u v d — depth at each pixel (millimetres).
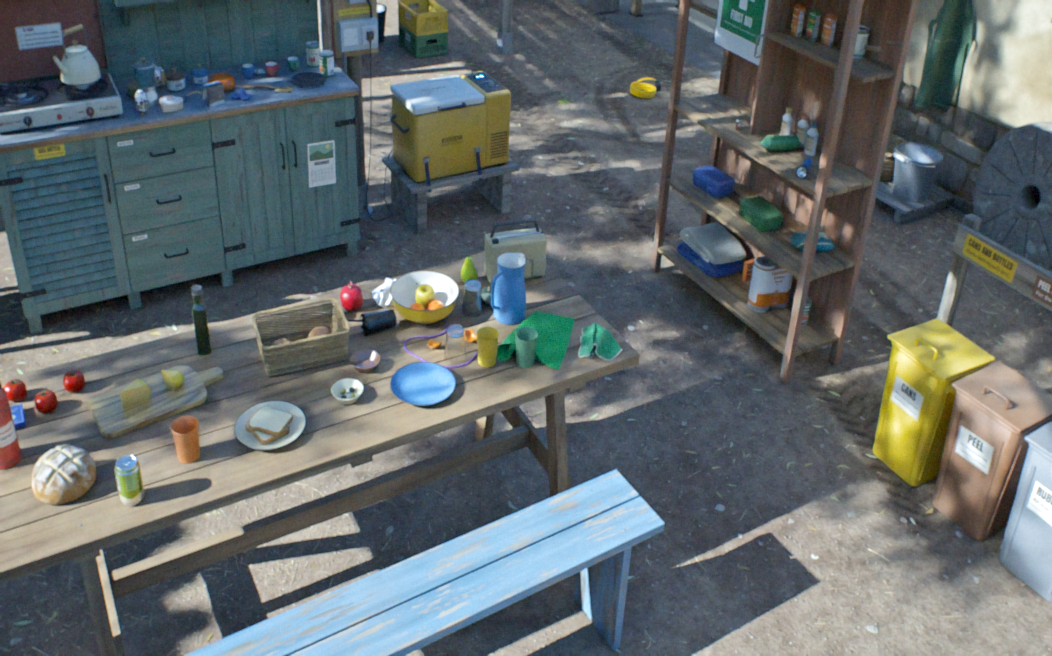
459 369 3244
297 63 5109
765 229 4726
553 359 3314
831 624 3480
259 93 4851
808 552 3762
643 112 7394
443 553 3016
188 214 4811
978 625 3511
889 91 4178
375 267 5344
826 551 3771
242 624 3358
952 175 6240
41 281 4577
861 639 3433
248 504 3828
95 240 4631
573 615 3459
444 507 3866
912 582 3663
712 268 5106
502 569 2974
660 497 3973
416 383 3166
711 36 9007
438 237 5655
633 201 6155
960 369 3837
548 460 3602
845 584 3639
